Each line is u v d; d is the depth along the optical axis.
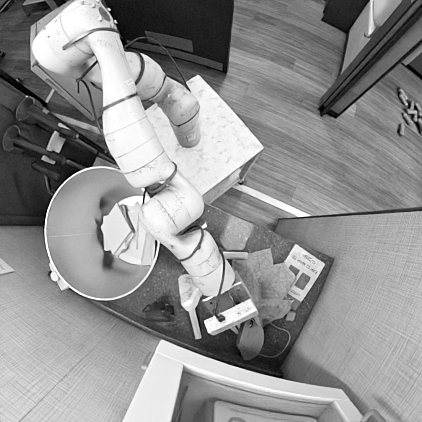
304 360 0.615
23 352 0.325
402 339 0.320
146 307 0.701
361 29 1.355
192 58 1.685
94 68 0.316
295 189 1.726
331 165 1.732
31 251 0.771
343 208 1.721
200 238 0.400
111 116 0.280
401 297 0.378
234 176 1.508
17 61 1.782
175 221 0.365
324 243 0.864
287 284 0.695
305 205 1.722
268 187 1.726
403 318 0.345
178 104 0.600
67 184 0.465
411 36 0.651
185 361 0.313
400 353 0.306
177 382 0.256
